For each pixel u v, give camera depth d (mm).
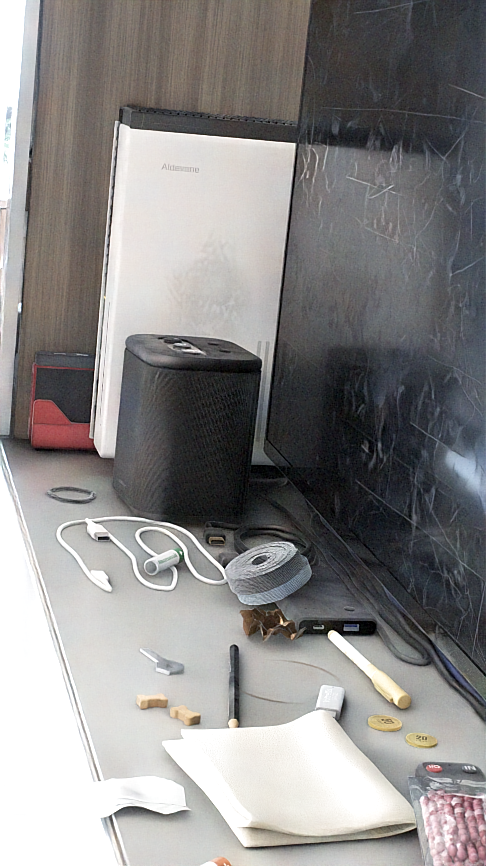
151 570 1495
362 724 1205
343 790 1064
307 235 1678
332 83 1614
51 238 1891
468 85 1249
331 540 1637
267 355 1799
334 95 1605
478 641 1178
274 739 1127
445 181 1289
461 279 1245
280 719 1199
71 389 1907
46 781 1323
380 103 1461
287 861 990
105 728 1153
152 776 1064
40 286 1901
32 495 1708
